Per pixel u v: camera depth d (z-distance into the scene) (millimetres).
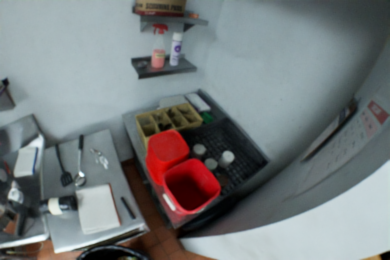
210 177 676
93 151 674
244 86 1013
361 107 225
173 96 1304
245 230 302
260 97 924
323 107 566
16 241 297
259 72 866
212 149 1043
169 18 650
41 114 732
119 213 609
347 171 129
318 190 178
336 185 134
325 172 206
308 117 661
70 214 526
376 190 62
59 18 448
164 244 1232
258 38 773
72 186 627
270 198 438
